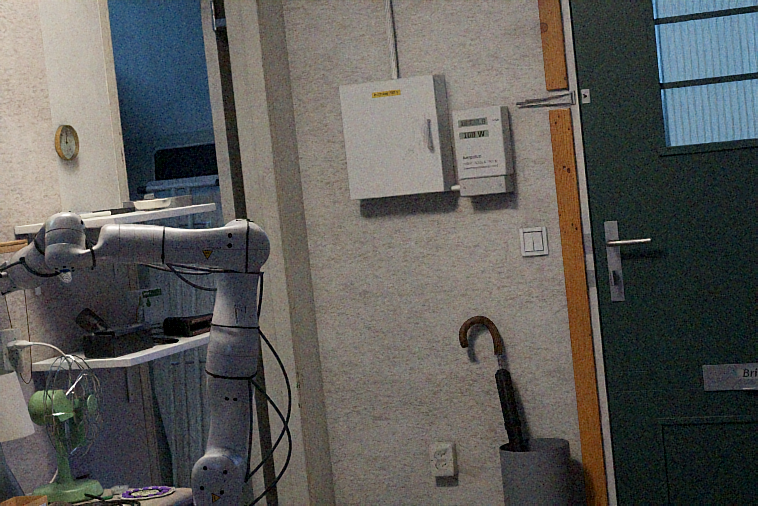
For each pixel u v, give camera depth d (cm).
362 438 508.3
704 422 465.9
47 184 384.1
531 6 474.1
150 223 612.8
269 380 499.9
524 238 480.6
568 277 476.2
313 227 507.8
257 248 293.3
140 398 414.5
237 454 302.5
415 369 499.2
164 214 379.8
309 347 504.9
